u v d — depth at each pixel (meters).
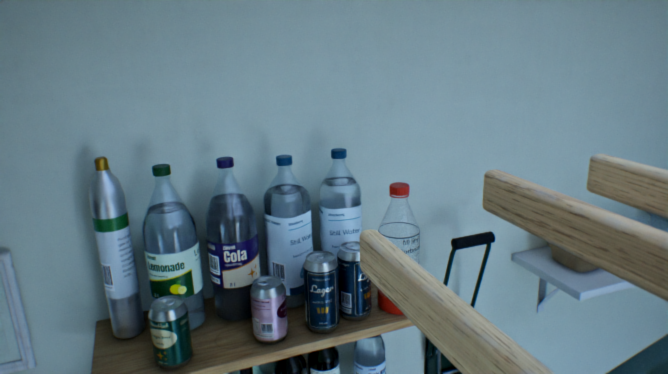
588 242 0.296
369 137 1.181
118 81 0.968
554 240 0.321
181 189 1.064
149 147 1.019
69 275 1.033
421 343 1.404
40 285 1.019
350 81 1.128
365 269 0.353
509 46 1.245
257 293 0.943
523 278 1.470
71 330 1.064
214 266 1.024
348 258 0.997
